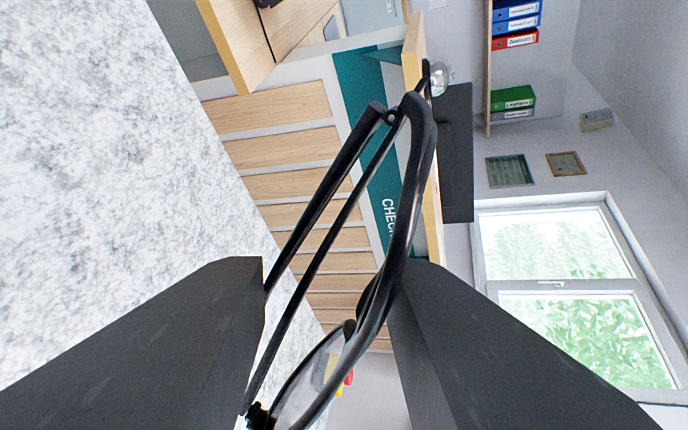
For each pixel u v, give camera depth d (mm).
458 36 2786
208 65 1035
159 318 76
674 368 1515
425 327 77
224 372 70
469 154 1136
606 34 3001
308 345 744
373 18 2363
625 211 2132
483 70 2929
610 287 1858
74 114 307
